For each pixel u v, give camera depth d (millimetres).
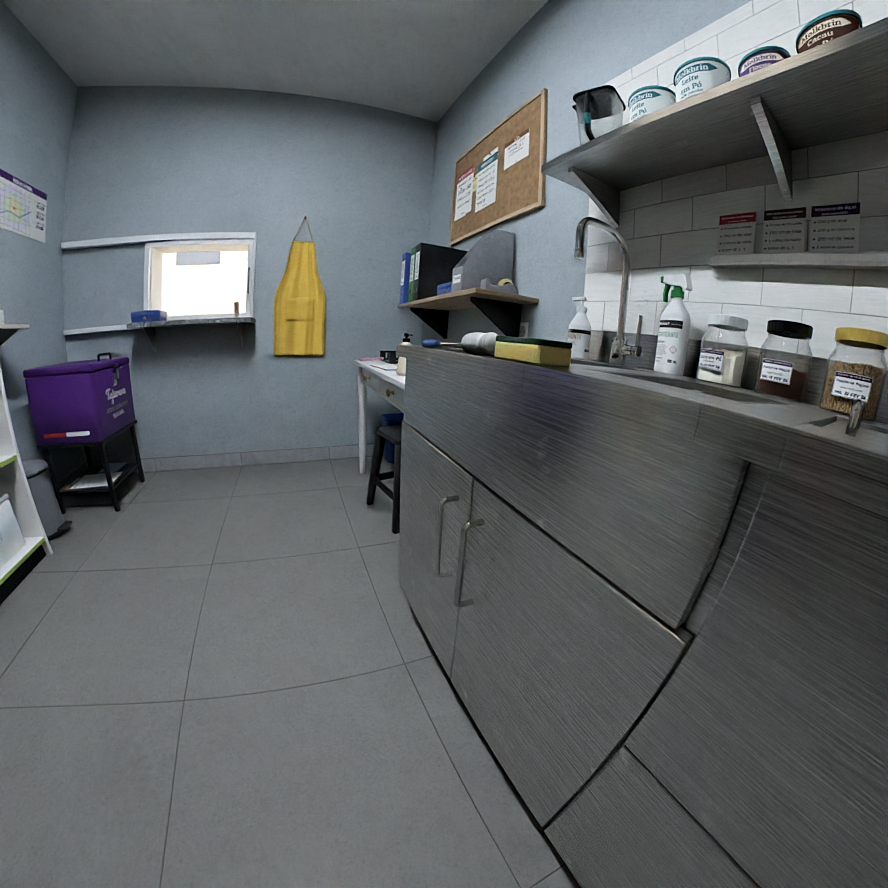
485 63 1354
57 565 899
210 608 965
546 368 362
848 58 187
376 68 1411
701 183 626
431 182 2181
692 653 221
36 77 679
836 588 129
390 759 601
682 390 284
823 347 456
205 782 445
